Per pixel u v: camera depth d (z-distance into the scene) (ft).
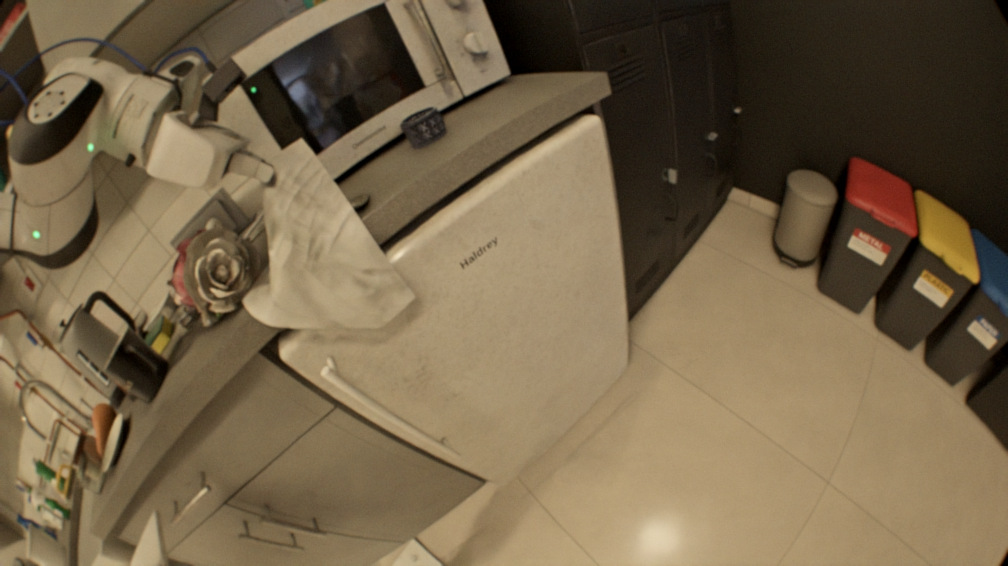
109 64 0.305
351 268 1.049
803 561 1.249
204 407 0.897
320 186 0.999
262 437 1.187
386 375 1.352
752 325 3.021
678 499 2.254
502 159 1.458
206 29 1.248
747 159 3.659
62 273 0.999
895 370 1.688
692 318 3.418
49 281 0.877
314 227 0.983
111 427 0.907
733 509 1.954
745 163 3.733
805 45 1.837
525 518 2.642
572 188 1.515
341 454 1.537
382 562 2.620
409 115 1.414
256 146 1.136
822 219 2.526
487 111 1.422
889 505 0.963
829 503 1.452
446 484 2.346
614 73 1.792
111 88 0.334
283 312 0.910
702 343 3.171
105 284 1.411
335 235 1.017
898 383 1.588
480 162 1.218
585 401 2.871
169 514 0.897
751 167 3.681
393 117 1.478
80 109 0.230
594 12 1.479
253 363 1.047
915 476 0.886
